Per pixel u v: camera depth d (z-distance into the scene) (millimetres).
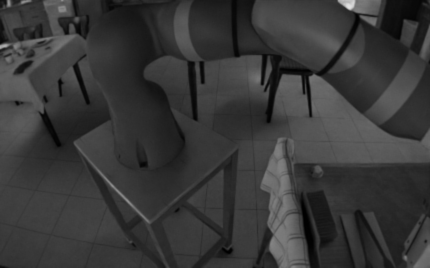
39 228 1455
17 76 1537
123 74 568
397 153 1899
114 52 530
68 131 2227
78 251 1355
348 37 309
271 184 722
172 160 786
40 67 1665
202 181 757
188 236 1456
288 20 324
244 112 2372
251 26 463
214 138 864
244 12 456
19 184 1734
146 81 654
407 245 407
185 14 450
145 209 656
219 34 451
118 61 543
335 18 306
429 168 691
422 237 354
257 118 2300
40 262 1275
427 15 2975
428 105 291
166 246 760
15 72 1559
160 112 710
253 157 1937
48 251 1336
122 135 723
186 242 1426
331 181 684
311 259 518
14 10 3655
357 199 631
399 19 3897
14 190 1686
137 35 547
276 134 2129
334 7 307
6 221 1471
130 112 658
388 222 567
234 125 2232
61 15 3729
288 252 452
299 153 1953
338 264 501
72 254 1337
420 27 3183
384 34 320
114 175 746
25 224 1468
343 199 635
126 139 722
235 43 464
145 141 721
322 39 318
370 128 2157
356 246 525
